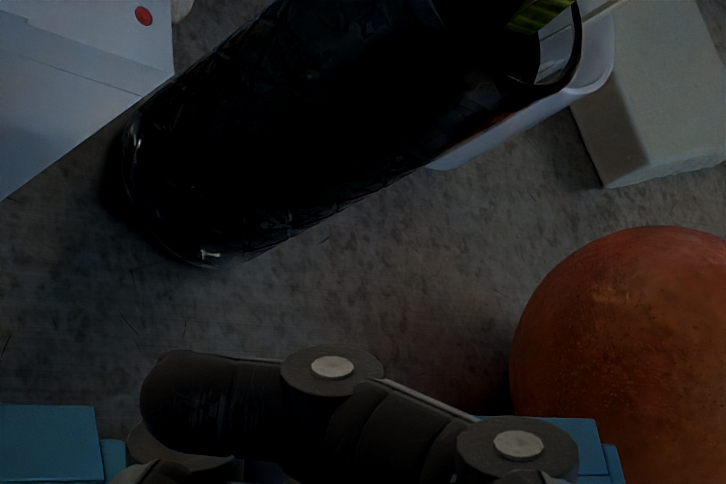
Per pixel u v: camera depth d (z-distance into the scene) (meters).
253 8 0.614
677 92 0.744
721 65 0.780
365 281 0.600
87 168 0.532
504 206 0.673
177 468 0.271
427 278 0.624
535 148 0.702
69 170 0.527
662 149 0.718
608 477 0.480
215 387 0.258
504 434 0.243
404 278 0.615
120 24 0.418
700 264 0.574
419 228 0.632
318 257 0.589
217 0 0.603
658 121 0.724
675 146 0.726
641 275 0.572
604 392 0.565
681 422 0.559
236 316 0.552
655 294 0.566
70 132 0.445
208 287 0.548
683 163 0.740
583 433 0.479
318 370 0.258
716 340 0.559
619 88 0.715
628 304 0.567
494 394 0.625
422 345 0.608
